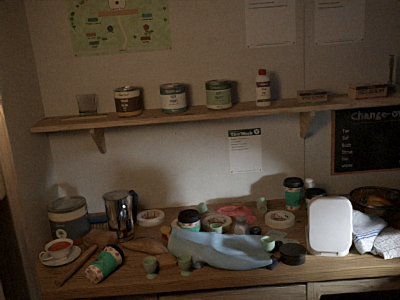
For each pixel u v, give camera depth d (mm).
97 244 1654
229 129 1922
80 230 1722
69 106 1884
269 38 1809
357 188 1861
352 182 2003
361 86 1718
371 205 1690
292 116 1908
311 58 1836
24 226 641
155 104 1886
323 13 1782
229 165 1972
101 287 1447
